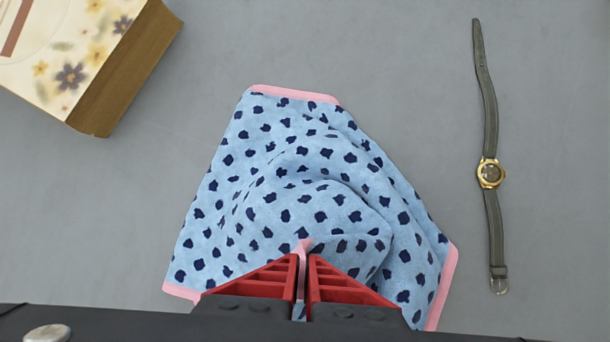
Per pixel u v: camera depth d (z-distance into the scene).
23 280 0.258
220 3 0.287
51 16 0.250
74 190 0.268
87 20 0.247
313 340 0.059
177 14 0.289
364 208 0.213
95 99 0.247
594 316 0.224
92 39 0.243
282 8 0.282
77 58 0.241
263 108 0.247
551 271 0.230
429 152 0.251
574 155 0.243
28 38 0.248
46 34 0.247
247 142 0.250
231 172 0.251
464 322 0.229
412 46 0.267
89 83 0.237
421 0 0.273
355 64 0.268
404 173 0.250
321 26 0.276
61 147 0.275
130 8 0.246
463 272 0.235
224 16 0.285
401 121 0.257
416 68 0.263
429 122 0.255
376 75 0.265
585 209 0.236
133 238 0.257
